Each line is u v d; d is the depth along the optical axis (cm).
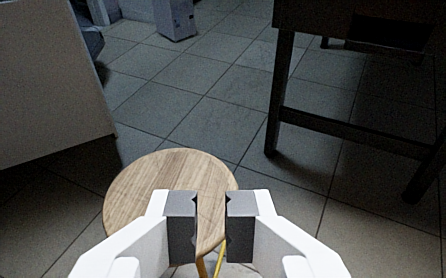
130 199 67.1
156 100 171.0
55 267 101.9
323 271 6.3
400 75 181.4
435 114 153.8
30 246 107.9
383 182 123.2
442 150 96.2
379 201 116.6
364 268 98.1
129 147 143.7
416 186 108.6
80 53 104.8
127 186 69.8
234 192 9.6
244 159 135.4
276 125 122.3
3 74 97.8
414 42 83.4
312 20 88.3
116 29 246.6
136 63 203.4
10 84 100.6
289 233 7.6
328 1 82.9
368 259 100.2
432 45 78.1
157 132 150.9
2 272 101.4
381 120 151.6
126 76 191.5
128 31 242.7
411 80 177.1
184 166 73.7
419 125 147.9
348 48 82.8
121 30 244.7
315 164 131.7
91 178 130.3
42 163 137.9
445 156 96.9
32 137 115.7
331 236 106.7
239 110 161.6
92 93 116.0
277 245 7.7
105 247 6.9
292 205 116.8
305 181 125.1
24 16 90.8
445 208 113.4
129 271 6.2
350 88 173.1
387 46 78.2
